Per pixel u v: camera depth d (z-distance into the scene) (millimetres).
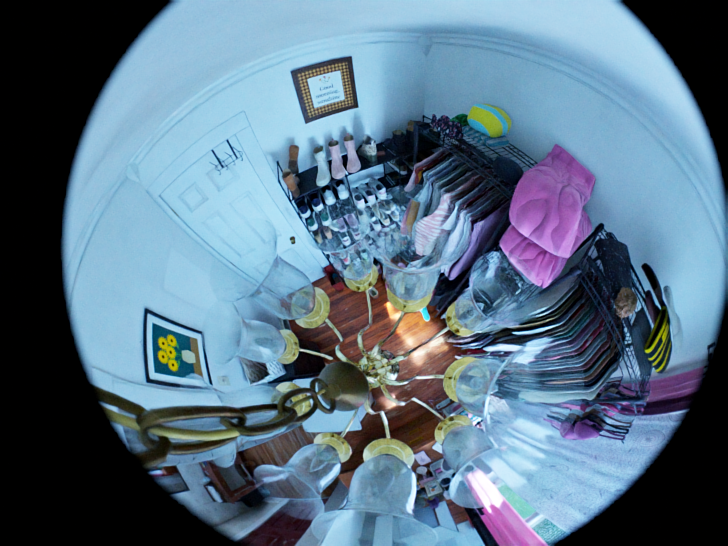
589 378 364
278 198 1285
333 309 2238
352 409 129
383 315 2191
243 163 927
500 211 790
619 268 331
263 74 585
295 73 677
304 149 1126
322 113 977
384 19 330
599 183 473
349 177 1526
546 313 563
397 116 1268
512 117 728
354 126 1182
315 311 320
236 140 787
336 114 1044
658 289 188
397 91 1089
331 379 131
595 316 459
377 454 179
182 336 562
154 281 480
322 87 837
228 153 808
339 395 115
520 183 508
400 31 624
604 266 371
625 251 333
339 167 1126
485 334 1295
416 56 889
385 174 1652
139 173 356
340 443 254
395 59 868
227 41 111
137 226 386
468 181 848
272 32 195
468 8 164
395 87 1056
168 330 469
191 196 794
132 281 298
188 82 167
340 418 940
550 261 507
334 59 712
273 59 535
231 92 547
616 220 446
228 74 427
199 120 524
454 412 1310
